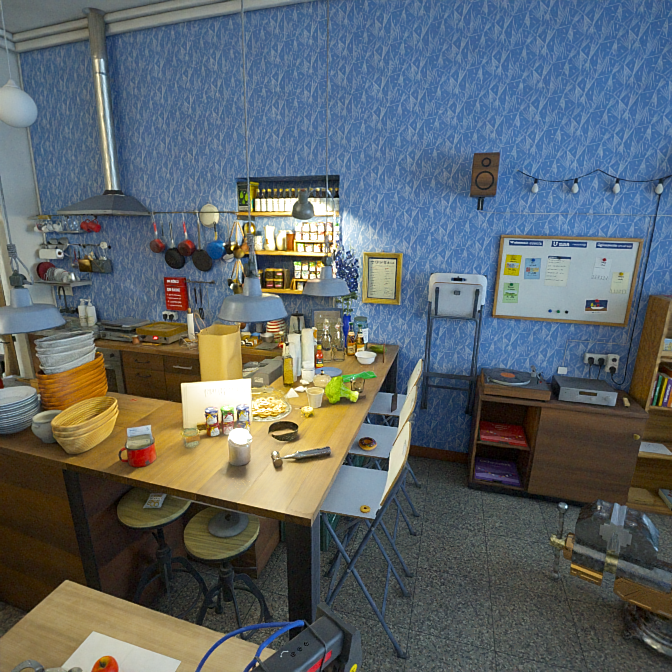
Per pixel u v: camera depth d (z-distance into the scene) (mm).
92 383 1958
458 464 3295
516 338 2942
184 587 2103
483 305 2878
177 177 3384
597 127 2479
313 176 3129
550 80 2486
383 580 2173
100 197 3355
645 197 2500
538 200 2677
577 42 2395
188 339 3475
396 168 2880
